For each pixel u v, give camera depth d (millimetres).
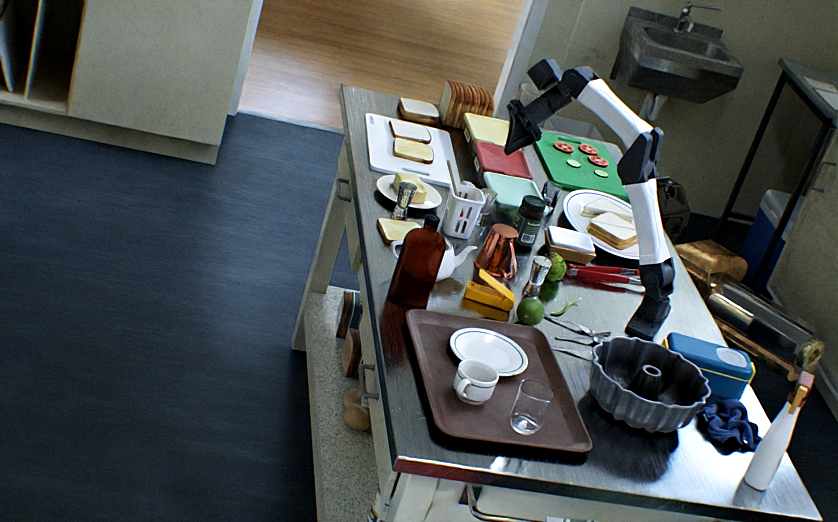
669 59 5555
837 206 5195
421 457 2472
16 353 3891
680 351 2953
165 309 4327
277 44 6722
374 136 3683
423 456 2477
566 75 3143
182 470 3654
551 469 2558
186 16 4954
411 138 3719
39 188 4772
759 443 2703
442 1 8180
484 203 3271
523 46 5816
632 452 2691
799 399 2595
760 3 5868
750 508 2635
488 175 3538
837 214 5184
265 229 4993
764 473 2680
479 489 2577
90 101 5072
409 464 2465
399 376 2690
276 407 4037
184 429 3814
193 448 3751
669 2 5813
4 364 3829
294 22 7081
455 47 7478
